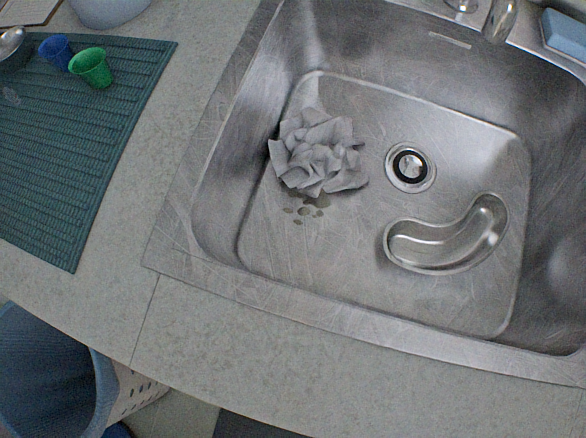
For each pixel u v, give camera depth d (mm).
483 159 519
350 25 464
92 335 306
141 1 403
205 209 371
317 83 565
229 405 287
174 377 295
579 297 321
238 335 304
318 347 299
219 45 391
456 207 500
